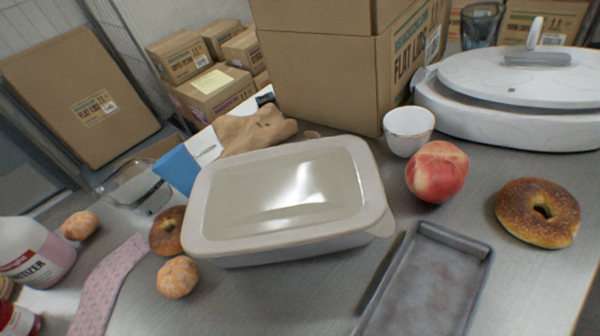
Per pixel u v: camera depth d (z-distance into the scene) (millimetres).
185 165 515
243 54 1919
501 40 1985
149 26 2166
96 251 540
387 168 529
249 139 613
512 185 418
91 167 2077
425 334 338
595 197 411
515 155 489
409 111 530
